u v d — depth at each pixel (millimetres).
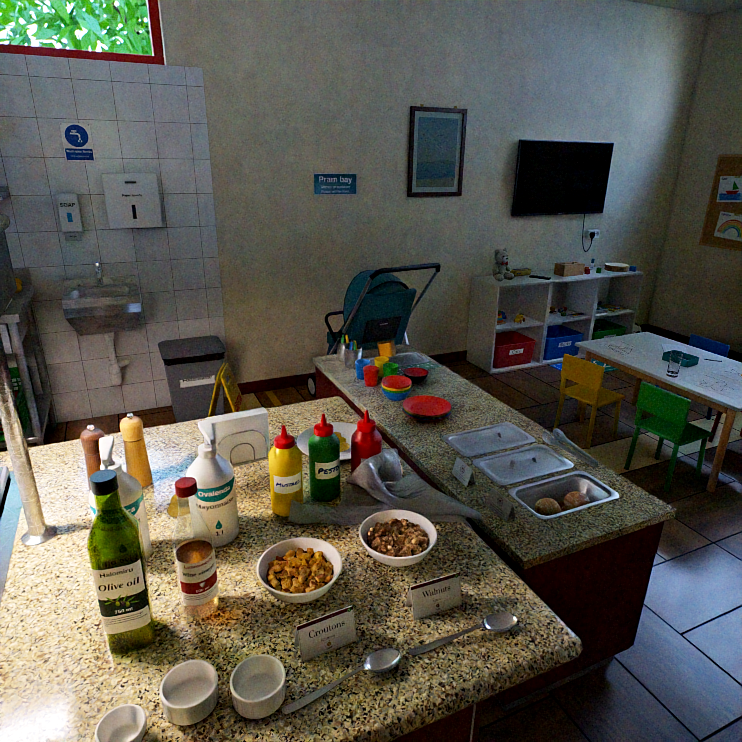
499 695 1699
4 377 998
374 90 3718
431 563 1071
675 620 2115
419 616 942
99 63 3041
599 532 1584
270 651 876
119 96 3129
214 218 3559
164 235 3469
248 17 3270
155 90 3192
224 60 3293
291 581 951
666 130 4894
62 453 1442
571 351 4855
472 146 4159
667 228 5286
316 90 3565
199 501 1063
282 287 3910
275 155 3593
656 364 3244
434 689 818
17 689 808
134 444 1261
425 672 844
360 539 1048
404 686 822
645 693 1823
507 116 4197
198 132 3356
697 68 4806
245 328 3897
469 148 4154
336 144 3733
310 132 3636
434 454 1986
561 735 1686
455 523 1190
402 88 3792
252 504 1244
